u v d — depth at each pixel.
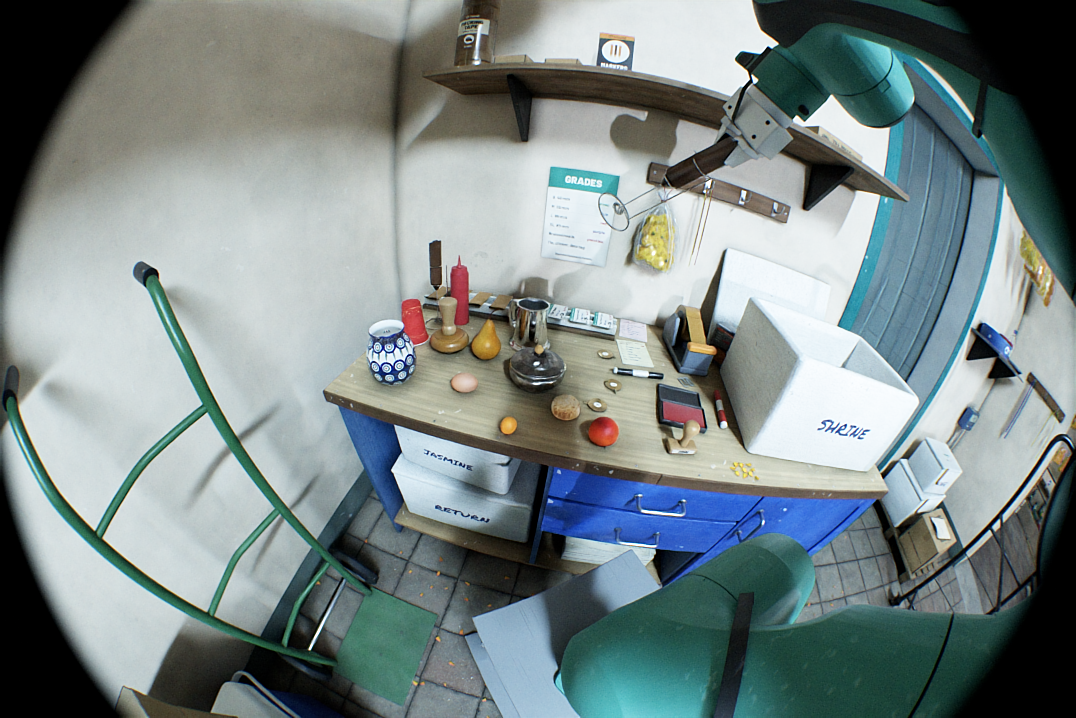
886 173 0.500
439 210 0.983
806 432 0.510
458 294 0.859
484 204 0.948
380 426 0.861
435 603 0.848
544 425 0.613
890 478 1.051
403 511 1.034
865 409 0.437
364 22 0.448
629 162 0.791
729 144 0.297
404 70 0.703
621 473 0.545
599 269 0.995
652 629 0.151
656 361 0.856
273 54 0.285
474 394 0.668
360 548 0.959
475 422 0.600
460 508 0.929
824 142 0.416
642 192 0.833
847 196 0.621
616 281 1.005
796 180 0.668
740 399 0.668
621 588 0.484
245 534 0.518
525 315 0.775
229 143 0.321
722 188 0.750
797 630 0.092
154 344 0.284
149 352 0.273
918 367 0.929
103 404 0.163
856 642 0.057
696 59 0.554
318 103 0.494
